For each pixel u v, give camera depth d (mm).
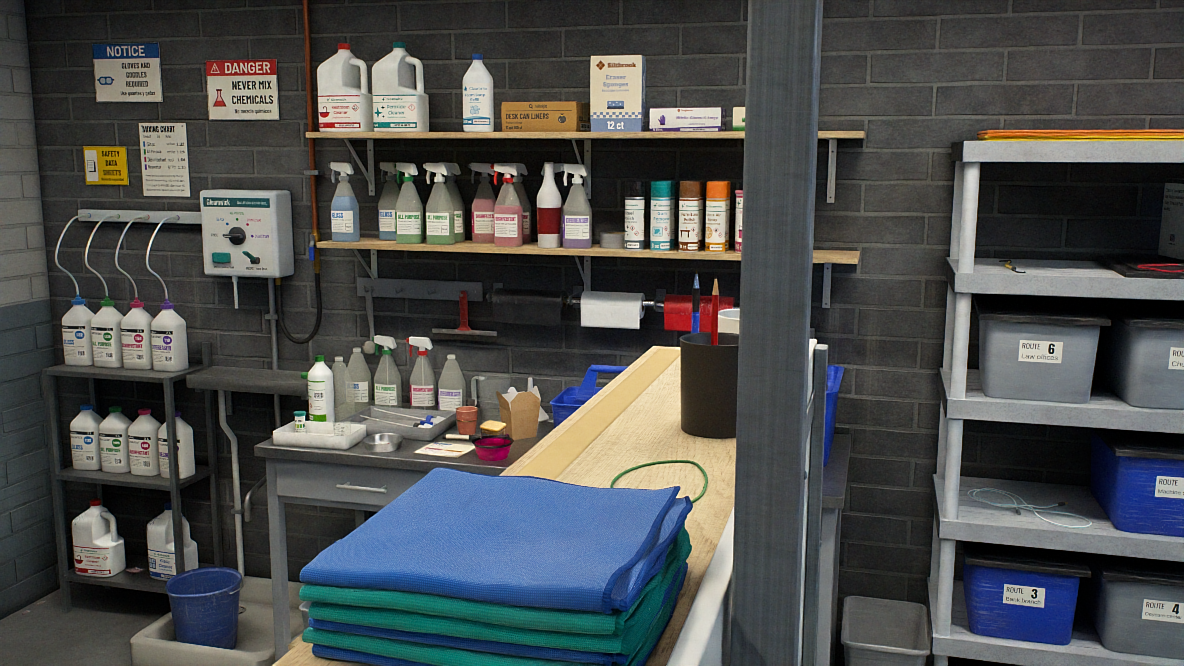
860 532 3589
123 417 4154
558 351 3777
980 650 3074
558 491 753
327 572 612
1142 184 3188
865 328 3473
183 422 4086
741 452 644
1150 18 3110
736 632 664
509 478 775
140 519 4396
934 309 3408
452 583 590
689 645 600
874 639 3491
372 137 3531
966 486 3353
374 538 658
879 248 3421
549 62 3613
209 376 3947
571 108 3354
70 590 4451
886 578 3590
